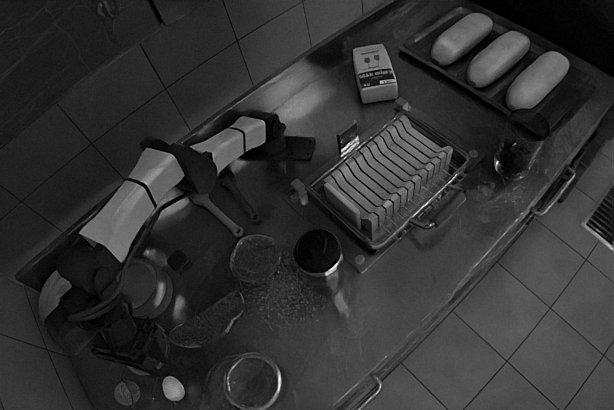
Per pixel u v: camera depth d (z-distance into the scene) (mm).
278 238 883
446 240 818
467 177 885
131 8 367
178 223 945
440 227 835
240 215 928
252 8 855
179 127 939
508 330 1494
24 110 353
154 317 830
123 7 360
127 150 875
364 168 899
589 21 1043
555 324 1467
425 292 771
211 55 868
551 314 1490
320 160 972
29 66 330
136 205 567
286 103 1088
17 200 743
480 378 1424
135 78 775
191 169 638
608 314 1438
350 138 948
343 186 884
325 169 949
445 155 856
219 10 804
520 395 1361
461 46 1028
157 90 831
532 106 926
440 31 1149
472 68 987
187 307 833
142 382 761
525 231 1690
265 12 886
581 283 1526
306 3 946
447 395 1415
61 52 345
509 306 1542
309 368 733
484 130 943
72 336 499
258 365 726
